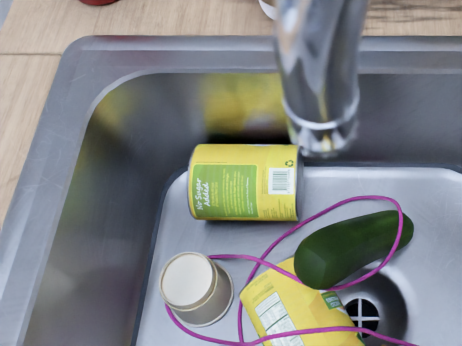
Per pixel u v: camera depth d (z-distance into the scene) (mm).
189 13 480
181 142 543
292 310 428
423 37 457
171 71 447
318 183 562
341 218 544
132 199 501
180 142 543
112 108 453
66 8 485
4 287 356
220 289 471
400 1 483
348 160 565
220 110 498
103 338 442
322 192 558
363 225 473
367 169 566
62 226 388
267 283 441
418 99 477
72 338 399
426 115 499
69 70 445
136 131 495
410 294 507
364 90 466
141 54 454
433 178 562
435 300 502
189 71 447
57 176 397
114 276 463
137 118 485
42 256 367
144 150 516
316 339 417
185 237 535
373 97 475
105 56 454
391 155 560
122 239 480
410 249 527
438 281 510
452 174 562
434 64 444
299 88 144
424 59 446
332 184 562
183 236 535
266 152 502
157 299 504
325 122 159
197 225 541
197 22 474
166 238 533
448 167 564
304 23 120
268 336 426
